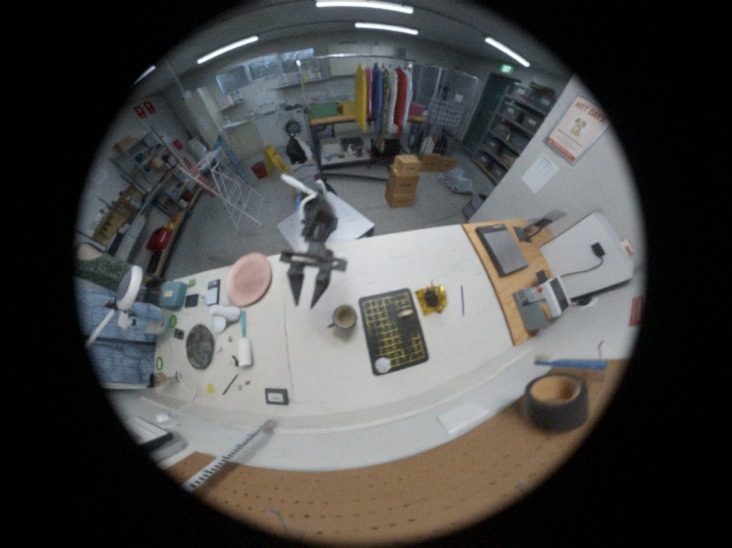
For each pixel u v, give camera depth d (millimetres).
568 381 100
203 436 186
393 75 870
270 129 2560
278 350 473
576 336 238
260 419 325
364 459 187
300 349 479
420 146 2212
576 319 314
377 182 2239
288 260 296
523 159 820
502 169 2172
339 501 85
